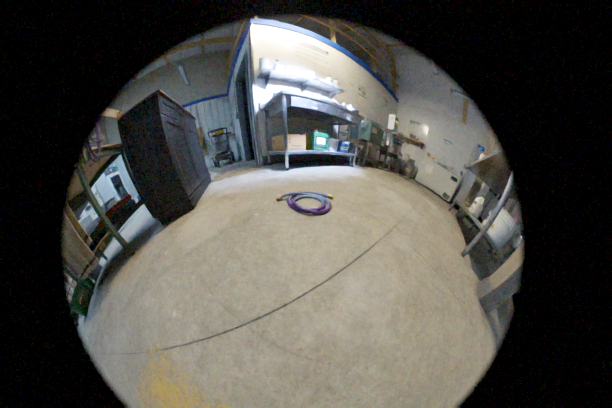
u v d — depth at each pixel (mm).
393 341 162
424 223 492
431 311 175
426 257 314
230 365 152
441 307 166
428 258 309
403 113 1149
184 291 262
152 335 136
